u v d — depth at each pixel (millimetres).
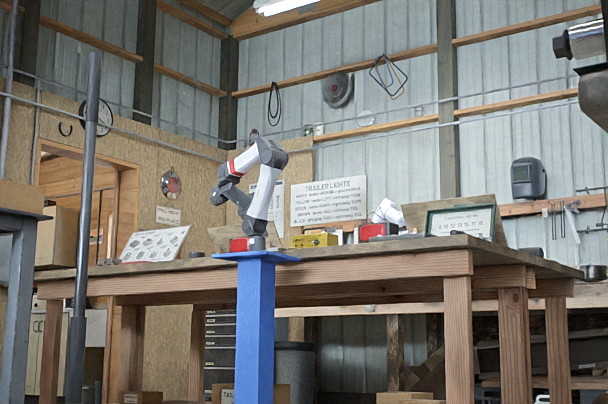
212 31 7846
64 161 8881
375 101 7006
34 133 5922
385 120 6927
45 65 6250
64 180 8832
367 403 6528
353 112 7124
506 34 6346
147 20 7084
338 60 7316
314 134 7242
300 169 7193
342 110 7219
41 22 6200
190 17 7561
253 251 2776
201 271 3367
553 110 6050
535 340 5228
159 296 4206
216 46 7988
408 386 5784
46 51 6272
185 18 7552
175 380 6870
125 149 6664
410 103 6817
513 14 6371
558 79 5908
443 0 6652
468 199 3381
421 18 6868
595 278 4850
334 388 6781
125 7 7041
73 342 2057
